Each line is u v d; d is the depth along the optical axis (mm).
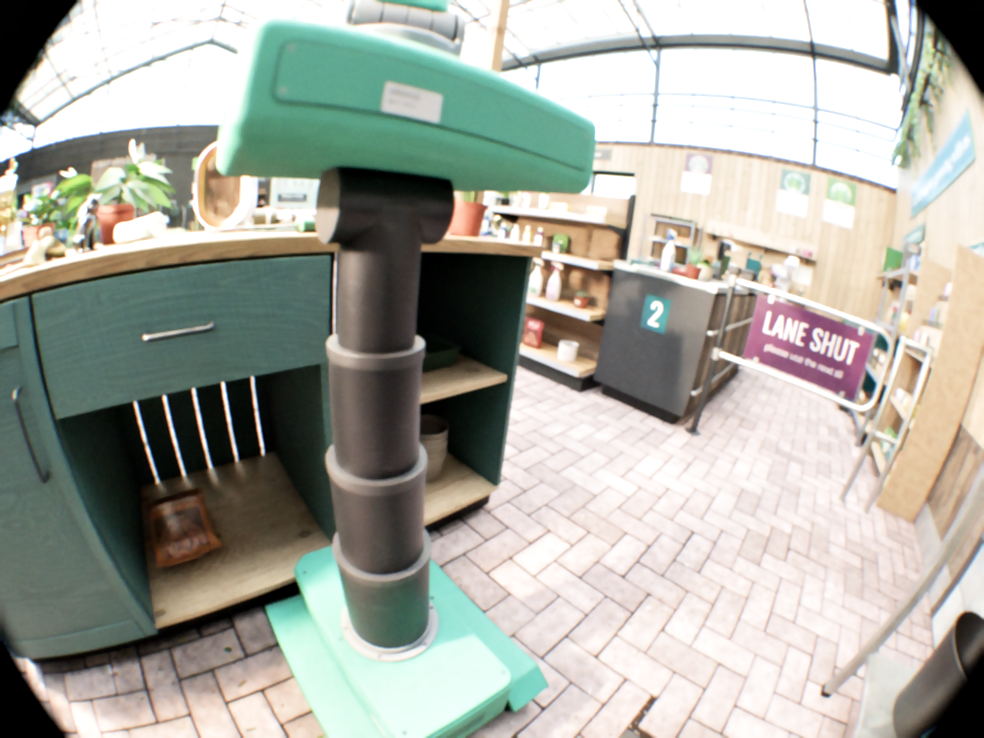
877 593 899
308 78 189
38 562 309
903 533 1204
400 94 235
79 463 432
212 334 553
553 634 917
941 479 1099
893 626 471
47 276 294
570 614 986
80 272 342
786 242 4671
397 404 450
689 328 2036
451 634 662
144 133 7118
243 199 761
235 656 659
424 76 240
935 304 1501
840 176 3758
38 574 304
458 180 419
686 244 5446
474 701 529
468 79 265
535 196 2847
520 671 688
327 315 708
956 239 1265
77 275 339
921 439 1241
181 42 6292
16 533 269
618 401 2514
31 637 236
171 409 998
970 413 939
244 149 214
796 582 1052
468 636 663
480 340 1287
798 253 4477
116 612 463
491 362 1268
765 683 696
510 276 1147
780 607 954
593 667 817
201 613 657
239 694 570
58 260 340
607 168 6601
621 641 895
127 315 427
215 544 814
